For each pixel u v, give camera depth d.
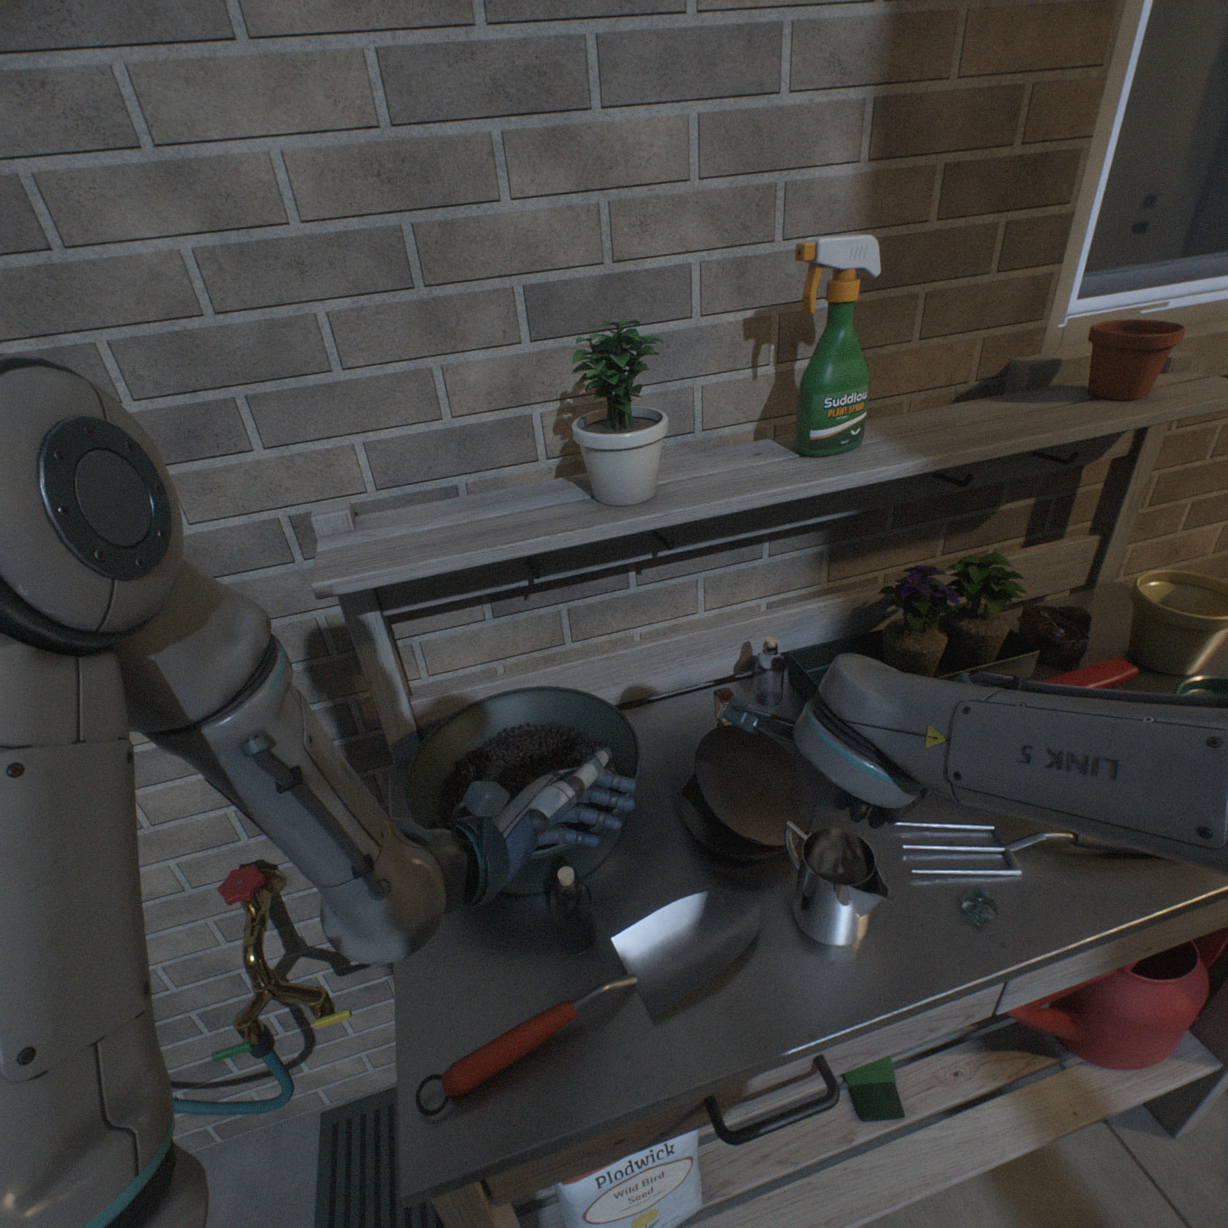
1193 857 0.252
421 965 0.676
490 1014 0.630
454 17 0.614
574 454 0.847
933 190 0.809
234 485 0.757
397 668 0.841
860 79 0.729
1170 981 1.009
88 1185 0.184
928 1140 1.041
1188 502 1.201
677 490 0.753
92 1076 0.199
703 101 0.700
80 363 0.664
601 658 0.930
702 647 0.970
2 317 0.631
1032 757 0.303
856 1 0.693
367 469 0.788
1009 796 0.311
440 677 0.954
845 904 0.613
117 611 0.222
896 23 0.713
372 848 0.410
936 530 1.072
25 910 0.190
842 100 0.735
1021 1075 1.103
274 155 0.627
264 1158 1.313
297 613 0.850
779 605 1.059
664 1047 0.593
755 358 0.851
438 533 0.713
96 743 0.220
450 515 0.750
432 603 0.820
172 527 0.251
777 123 0.728
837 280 0.716
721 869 0.737
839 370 0.748
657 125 0.699
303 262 0.673
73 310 0.642
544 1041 0.606
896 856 0.732
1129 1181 1.173
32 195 0.596
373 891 0.411
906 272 0.850
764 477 0.762
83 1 0.548
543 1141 0.543
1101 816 0.276
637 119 0.691
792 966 0.643
